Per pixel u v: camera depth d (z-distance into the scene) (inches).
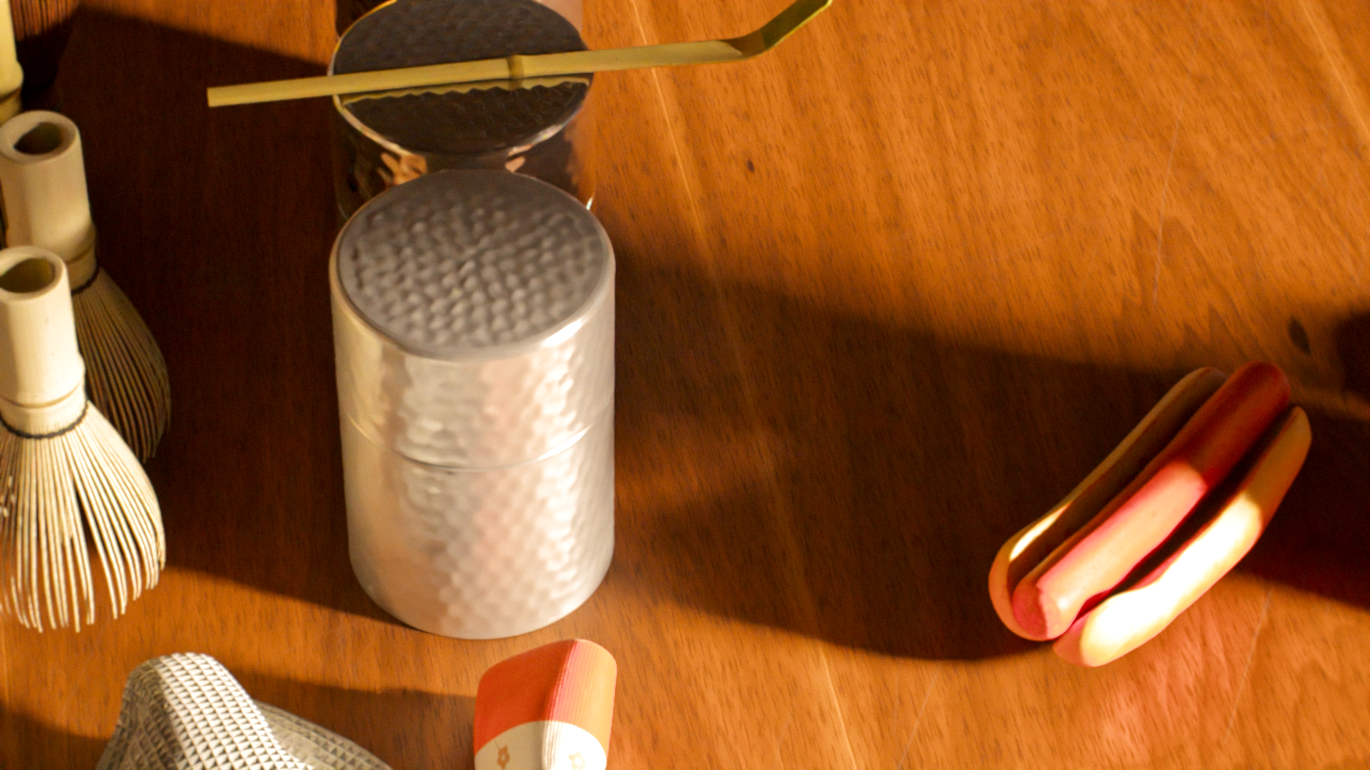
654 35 47.76
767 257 44.57
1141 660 39.79
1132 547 39.22
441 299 37.32
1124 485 40.46
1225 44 47.81
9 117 41.50
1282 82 47.25
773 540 41.04
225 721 36.60
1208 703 39.35
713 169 45.78
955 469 41.92
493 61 40.03
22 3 42.14
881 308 43.92
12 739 38.70
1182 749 38.86
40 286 37.38
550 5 42.29
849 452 42.09
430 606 39.60
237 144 45.98
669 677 39.50
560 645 37.74
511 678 37.86
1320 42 47.88
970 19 48.12
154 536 40.93
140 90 46.75
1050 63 47.46
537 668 37.65
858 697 39.33
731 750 38.75
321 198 45.24
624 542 40.98
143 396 40.55
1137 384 43.01
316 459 41.87
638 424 42.38
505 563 39.04
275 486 41.54
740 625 40.07
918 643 39.92
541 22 40.77
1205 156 46.12
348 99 39.73
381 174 39.70
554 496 38.66
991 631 40.07
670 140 46.18
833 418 42.50
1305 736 39.02
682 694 39.32
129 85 46.82
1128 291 44.22
